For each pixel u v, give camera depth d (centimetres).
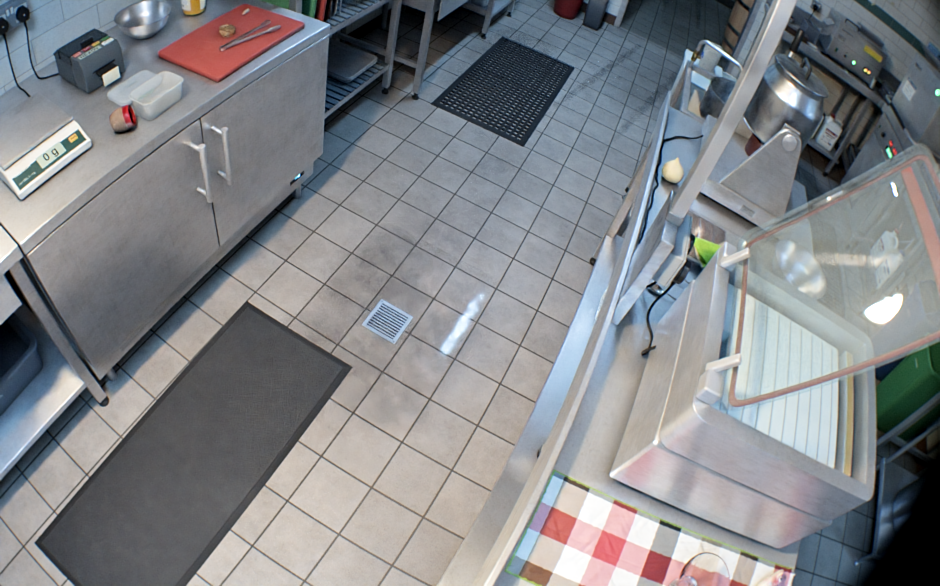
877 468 155.2
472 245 241.4
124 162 128.5
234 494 153.7
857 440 63.2
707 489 72.0
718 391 63.9
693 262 126.7
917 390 153.3
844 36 281.4
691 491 74.6
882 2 269.2
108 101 144.2
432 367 197.5
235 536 144.5
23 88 145.8
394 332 206.1
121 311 152.1
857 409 68.1
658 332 104.2
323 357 194.0
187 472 155.9
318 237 234.1
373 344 201.5
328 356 194.8
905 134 222.6
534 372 200.0
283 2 215.7
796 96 119.1
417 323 210.2
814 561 136.5
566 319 219.0
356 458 169.7
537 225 255.0
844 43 284.3
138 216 142.7
